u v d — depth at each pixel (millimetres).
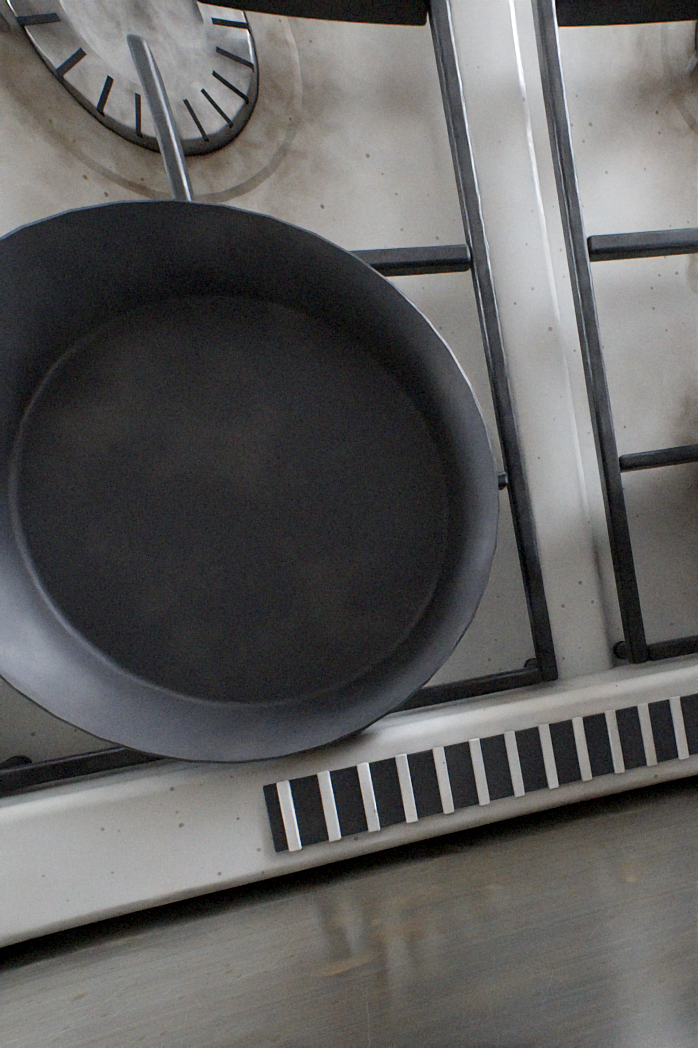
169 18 421
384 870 393
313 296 384
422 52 451
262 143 431
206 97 416
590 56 474
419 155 453
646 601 497
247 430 393
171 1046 249
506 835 415
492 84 447
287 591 400
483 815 394
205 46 425
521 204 453
